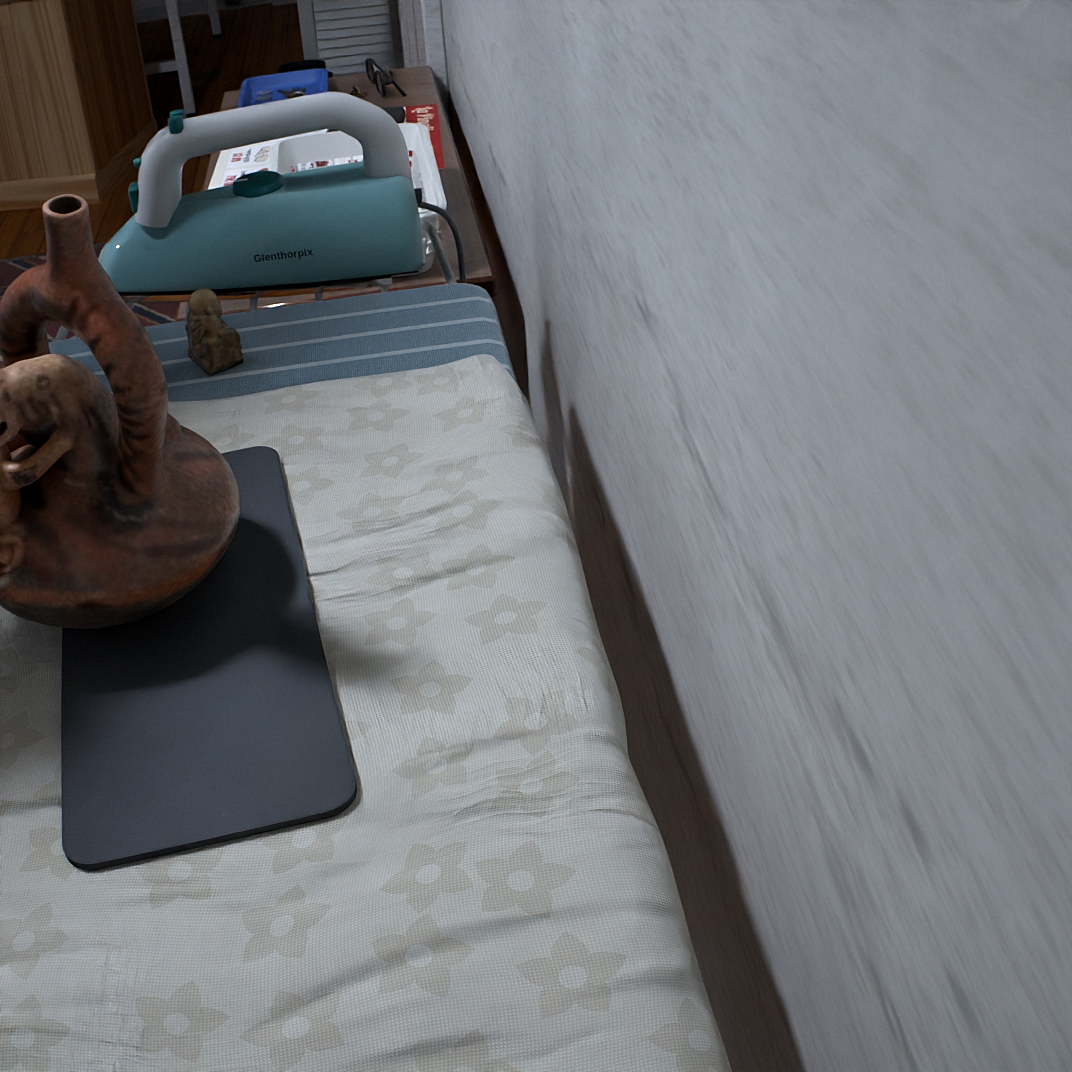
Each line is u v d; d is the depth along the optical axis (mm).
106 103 3725
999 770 309
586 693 603
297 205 986
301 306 967
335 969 487
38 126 3610
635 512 801
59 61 3484
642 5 574
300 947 497
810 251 400
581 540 1089
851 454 391
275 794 559
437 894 515
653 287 649
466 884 520
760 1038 629
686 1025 463
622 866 521
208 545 636
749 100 437
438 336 912
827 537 426
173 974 488
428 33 1878
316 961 491
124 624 661
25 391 582
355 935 500
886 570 374
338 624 659
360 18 3785
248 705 607
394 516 732
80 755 584
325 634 653
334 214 987
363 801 560
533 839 536
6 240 3560
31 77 3518
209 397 863
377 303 962
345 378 865
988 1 254
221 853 539
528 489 745
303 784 564
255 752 581
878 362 357
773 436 474
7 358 627
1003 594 296
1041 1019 296
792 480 458
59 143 3639
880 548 377
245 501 746
